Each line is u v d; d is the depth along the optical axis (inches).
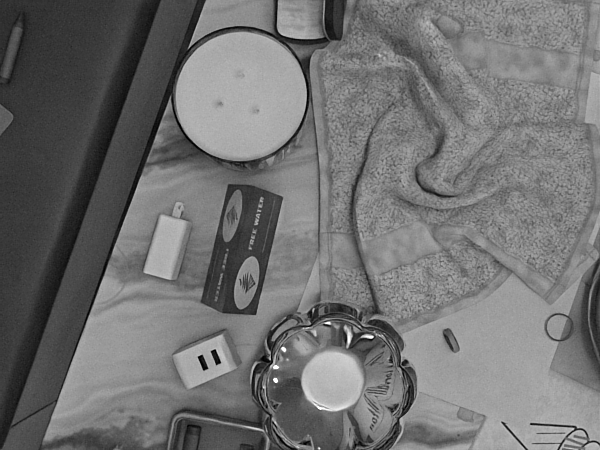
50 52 42.53
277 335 29.08
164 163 31.75
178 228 30.09
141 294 31.60
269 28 31.91
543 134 30.81
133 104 50.46
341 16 31.10
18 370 42.50
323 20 29.68
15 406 43.34
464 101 30.01
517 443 31.46
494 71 31.66
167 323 31.57
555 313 31.40
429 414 31.50
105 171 49.37
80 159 42.52
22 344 42.38
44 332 48.19
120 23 42.70
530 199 31.28
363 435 30.15
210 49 28.86
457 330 31.56
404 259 30.84
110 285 31.61
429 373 31.51
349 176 31.33
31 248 42.33
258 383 28.06
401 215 30.93
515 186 30.92
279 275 31.63
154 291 31.60
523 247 30.89
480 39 31.09
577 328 31.61
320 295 31.41
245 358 31.54
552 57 31.71
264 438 30.20
